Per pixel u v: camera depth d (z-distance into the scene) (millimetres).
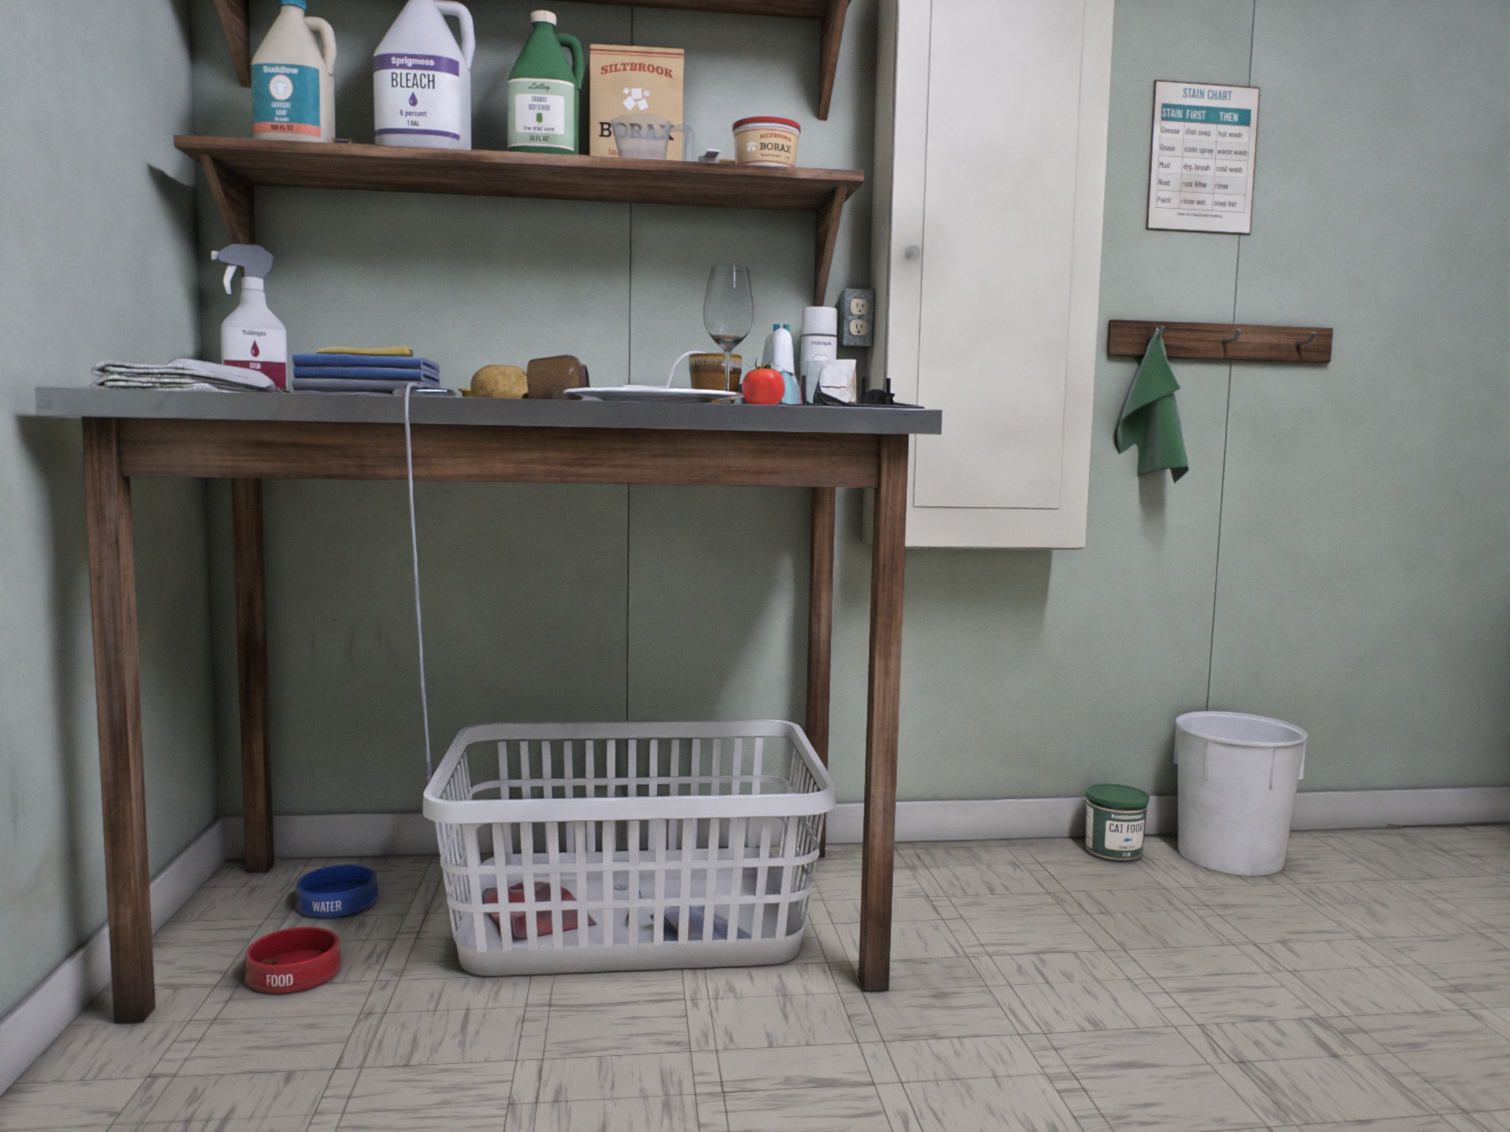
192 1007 1507
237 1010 1501
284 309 1941
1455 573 2299
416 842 2070
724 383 1905
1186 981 1641
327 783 2049
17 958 1348
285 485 1976
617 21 1956
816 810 1599
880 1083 1364
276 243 1926
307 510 1986
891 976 1641
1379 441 2241
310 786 2045
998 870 2062
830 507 2028
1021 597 2181
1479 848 2226
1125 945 1758
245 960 1573
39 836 1399
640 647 2094
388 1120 1267
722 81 1991
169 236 1789
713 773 2011
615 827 2116
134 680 1431
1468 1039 1489
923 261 1916
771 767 2156
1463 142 2188
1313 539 2248
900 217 1905
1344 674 2293
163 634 1777
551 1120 1274
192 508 1894
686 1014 1518
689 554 2085
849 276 2062
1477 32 2165
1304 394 2208
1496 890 2008
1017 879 2021
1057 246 1944
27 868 1371
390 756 2058
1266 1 2103
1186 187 2121
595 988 1586
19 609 1351
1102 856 2122
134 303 1663
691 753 2132
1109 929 1816
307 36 1745
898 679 1541
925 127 1892
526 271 1986
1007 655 2192
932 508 1973
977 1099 1333
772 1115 1293
